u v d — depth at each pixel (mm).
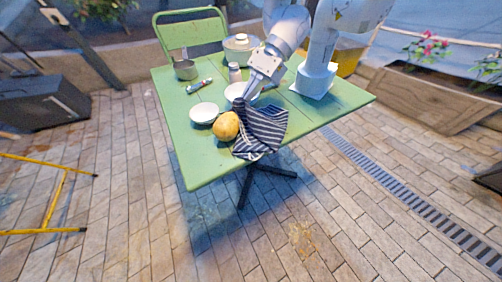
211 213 1050
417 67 1535
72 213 1104
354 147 1335
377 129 1456
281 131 470
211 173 418
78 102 1597
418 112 1461
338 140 1387
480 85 1328
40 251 994
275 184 1158
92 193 1179
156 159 1336
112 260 933
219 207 1071
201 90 664
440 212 1026
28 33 2221
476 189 1117
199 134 508
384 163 1239
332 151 1322
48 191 1210
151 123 1614
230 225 1001
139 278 878
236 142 463
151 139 1478
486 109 1198
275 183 1162
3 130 1603
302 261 883
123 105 1810
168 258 917
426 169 1203
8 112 1416
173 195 1137
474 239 952
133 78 2071
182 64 737
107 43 2075
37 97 1414
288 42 388
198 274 868
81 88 1927
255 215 1031
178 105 605
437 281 850
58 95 1452
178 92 660
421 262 887
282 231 971
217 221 1018
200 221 1023
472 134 1388
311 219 1007
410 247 922
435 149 1307
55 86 1475
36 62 1573
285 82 680
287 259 889
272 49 399
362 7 382
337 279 841
